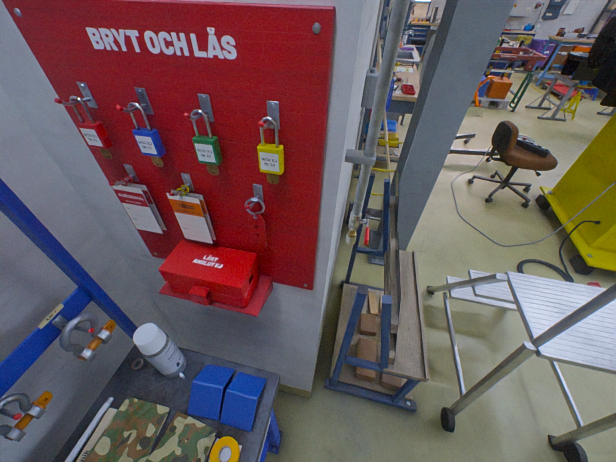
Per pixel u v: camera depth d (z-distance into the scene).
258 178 0.475
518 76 6.555
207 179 0.506
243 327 0.980
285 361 1.122
